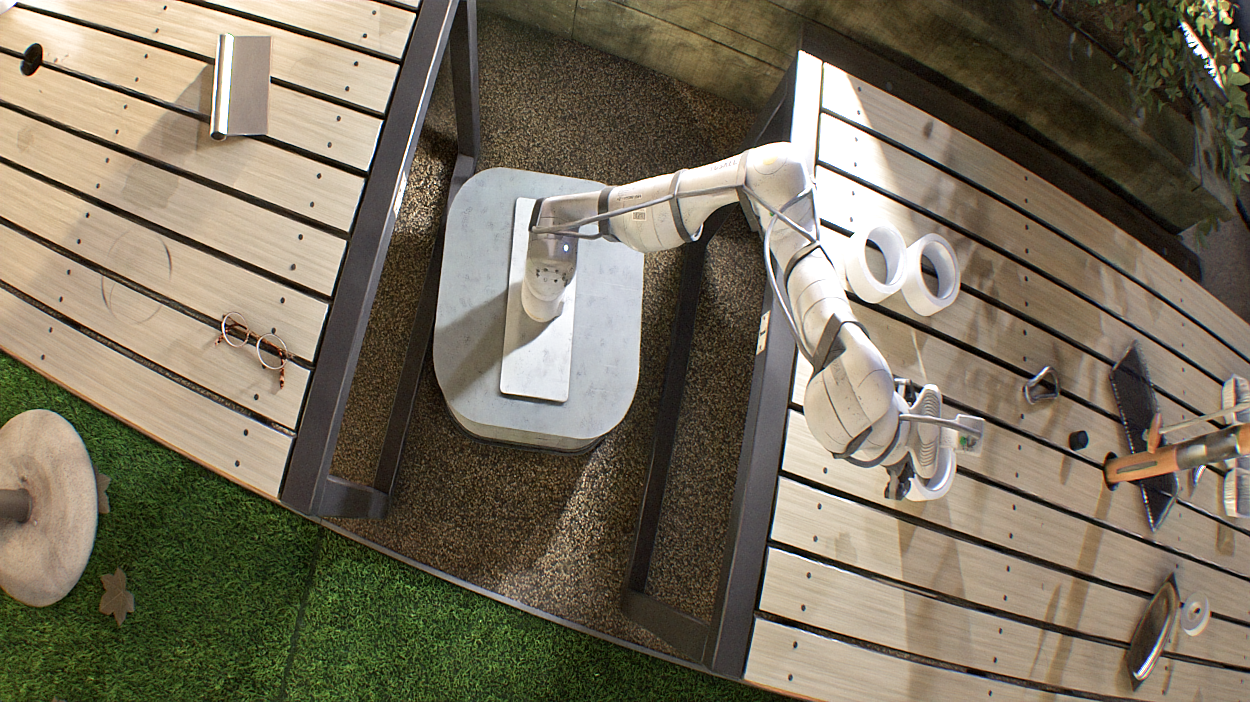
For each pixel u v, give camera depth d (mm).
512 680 1566
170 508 1666
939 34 1348
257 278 1011
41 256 1022
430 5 1114
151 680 1563
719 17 1638
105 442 1697
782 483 938
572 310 1450
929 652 873
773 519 927
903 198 1038
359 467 1683
